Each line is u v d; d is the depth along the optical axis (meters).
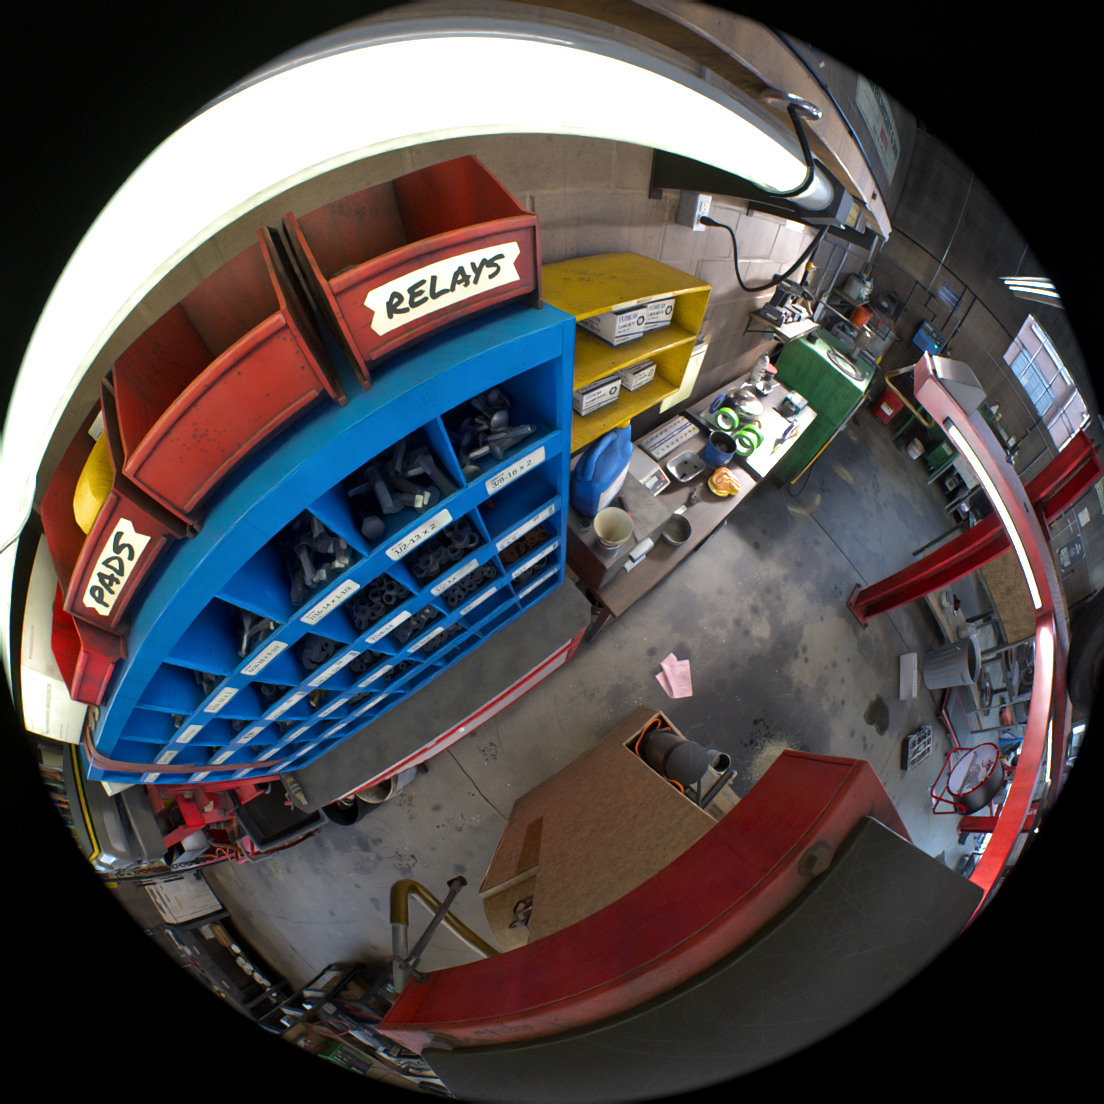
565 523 0.476
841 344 1.457
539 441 0.291
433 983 0.091
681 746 0.895
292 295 0.122
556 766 1.568
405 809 1.417
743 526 2.173
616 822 0.582
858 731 1.457
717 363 1.302
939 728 1.239
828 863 0.085
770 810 0.166
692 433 1.327
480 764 1.570
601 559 0.888
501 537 0.379
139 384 0.068
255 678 0.228
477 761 1.577
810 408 1.508
